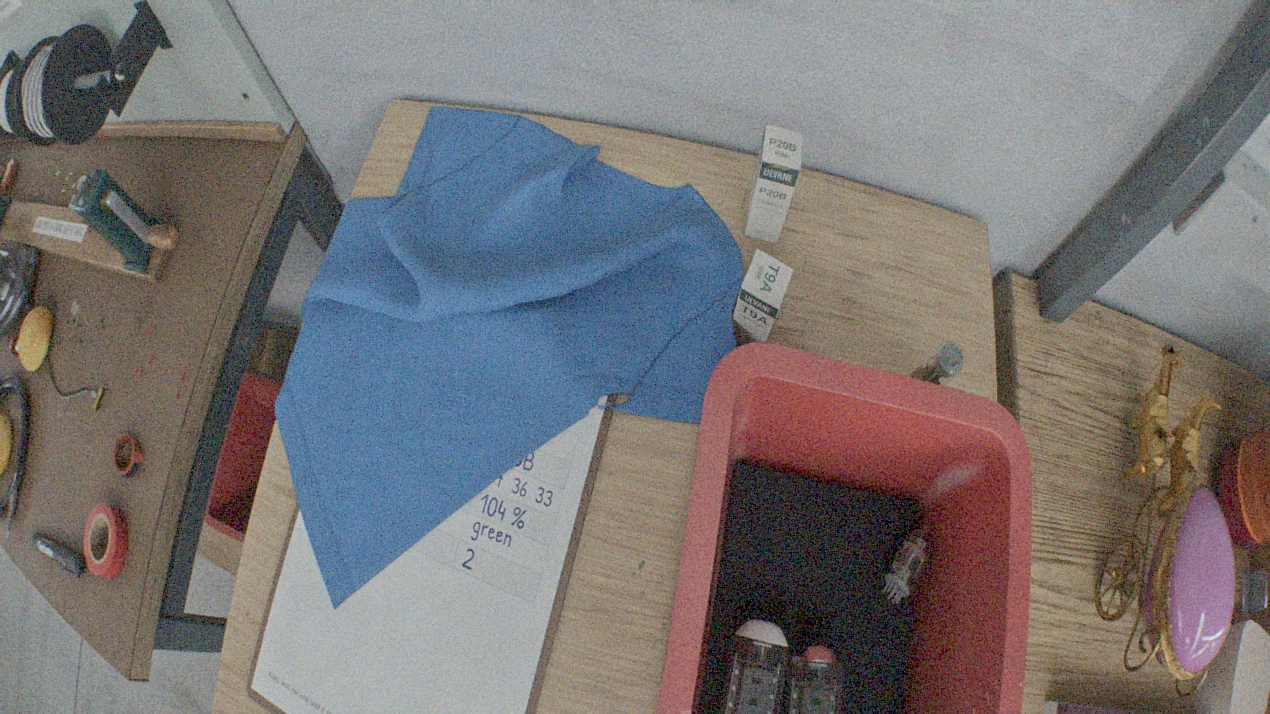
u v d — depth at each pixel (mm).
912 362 430
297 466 402
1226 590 284
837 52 387
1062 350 487
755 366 311
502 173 479
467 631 369
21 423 446
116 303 510
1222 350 495
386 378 421
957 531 336
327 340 433
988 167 431
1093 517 437
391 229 444
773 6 370
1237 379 476
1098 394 473
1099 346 488
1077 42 304
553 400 414
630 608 379
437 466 401
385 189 480
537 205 464
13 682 1095
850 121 440
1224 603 282
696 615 274
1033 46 323
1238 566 410
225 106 533
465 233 462
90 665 1164
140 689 1163
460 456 403
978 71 359
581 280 427
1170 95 295
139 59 403
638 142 491
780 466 400
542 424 410
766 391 324
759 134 480
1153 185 330
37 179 588
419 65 486
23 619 1174
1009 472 294
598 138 492
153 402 474
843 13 358
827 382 309
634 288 446
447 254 447
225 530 939
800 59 402
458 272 424
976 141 413
